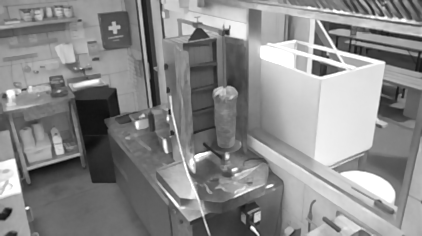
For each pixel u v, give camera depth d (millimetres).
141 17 4013
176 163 2492
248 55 2405
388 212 1762
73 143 4178
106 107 3548
